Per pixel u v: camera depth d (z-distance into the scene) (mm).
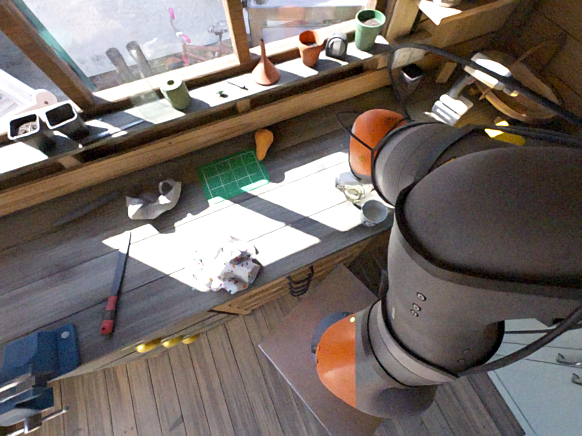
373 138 480
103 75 2206
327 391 800
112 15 1888
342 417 774
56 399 1399
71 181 842
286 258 798
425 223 184
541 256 146
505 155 175
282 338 857
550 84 945
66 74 632
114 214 852
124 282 766
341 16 1083
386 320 327
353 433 759
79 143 700
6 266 783
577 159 160
